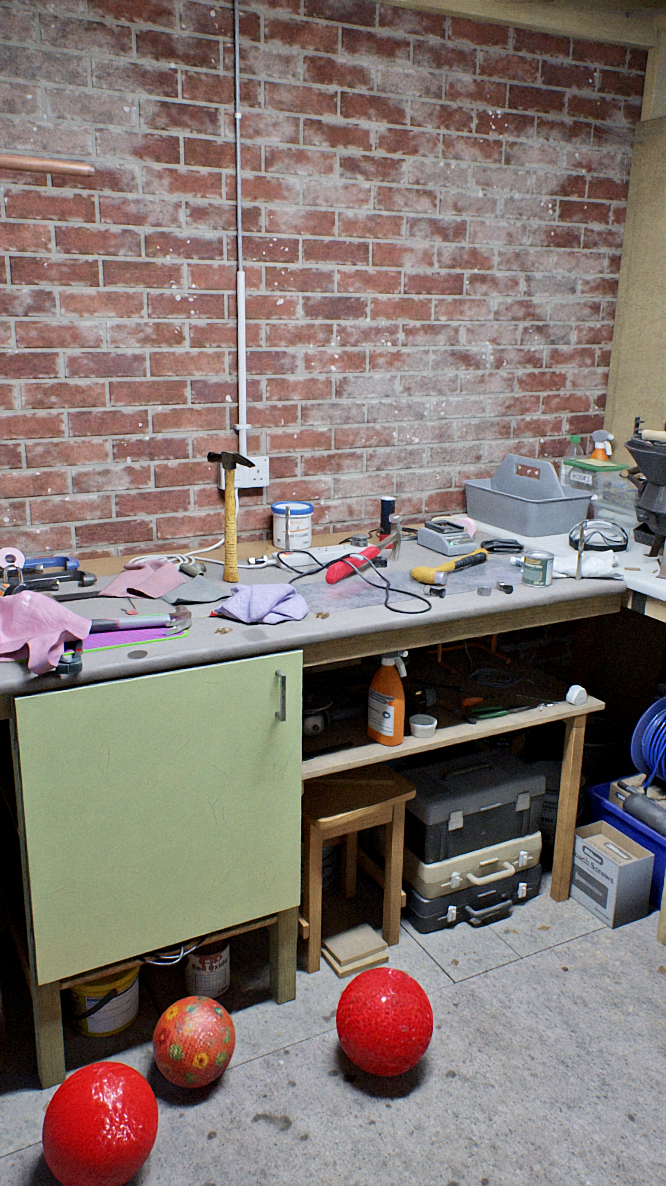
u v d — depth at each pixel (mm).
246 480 2716
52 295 2374
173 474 2645
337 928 2530
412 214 2782
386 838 2452
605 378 3287
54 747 1836
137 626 2032
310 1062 2138
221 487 2692
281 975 2285
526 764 2697
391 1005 2034
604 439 3222
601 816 2842
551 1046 2198
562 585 2428
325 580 2434
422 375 2940
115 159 2364
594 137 3004
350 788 2412
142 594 2288
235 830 2087
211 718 1983
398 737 2304
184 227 2485
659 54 2969
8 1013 2271
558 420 3238
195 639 1997
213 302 2569
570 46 2880
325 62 2542
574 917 2656
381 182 2710
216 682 1966
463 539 2707
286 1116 1999
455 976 2416
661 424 3106
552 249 3045
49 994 2000
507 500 2888
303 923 2371
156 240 2458
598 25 2847
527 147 2899
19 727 1793
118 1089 1799
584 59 2911
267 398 2718
